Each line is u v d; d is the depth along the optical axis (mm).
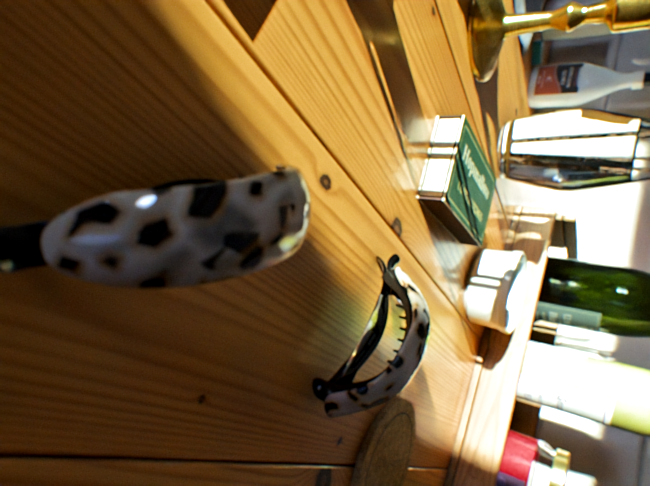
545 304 550
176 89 142
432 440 422
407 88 275
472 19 340
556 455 481
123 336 139
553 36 947
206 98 152
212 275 109
